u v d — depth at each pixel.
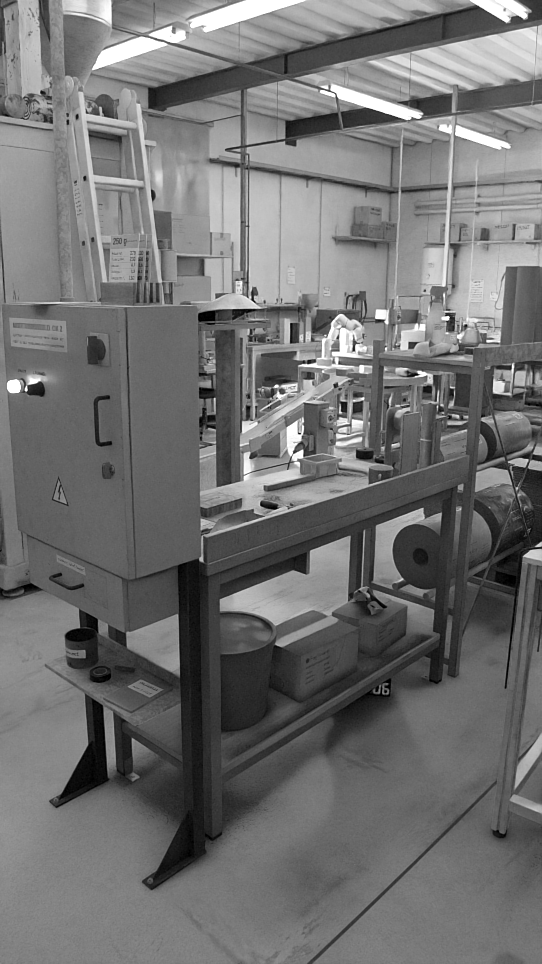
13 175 3.298
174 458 1.698
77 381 1.663
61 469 1.777
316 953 1.720
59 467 1.782
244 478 6.061
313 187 9.756
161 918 1.814
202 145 8.296
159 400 1.636
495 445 3.208
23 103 3.351
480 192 10.041
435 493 2.601
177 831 1.964
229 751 2.141
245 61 6.851
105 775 2.326
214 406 8.476
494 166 9.837
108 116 3.812
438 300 3.063
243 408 8.453
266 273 9.411
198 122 8.139
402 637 2.860
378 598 2.897
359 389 6.455
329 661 2.466
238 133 8.647
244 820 2.171
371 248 10.902
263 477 2.660
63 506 1.802
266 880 1.944
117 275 1.659
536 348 3.002
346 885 1.929
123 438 1.584
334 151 9.929
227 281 8.953
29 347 1.780
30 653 3.145
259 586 3.894
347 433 7.833
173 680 1.974
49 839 2.075
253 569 2.004
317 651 2.411
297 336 9.016
